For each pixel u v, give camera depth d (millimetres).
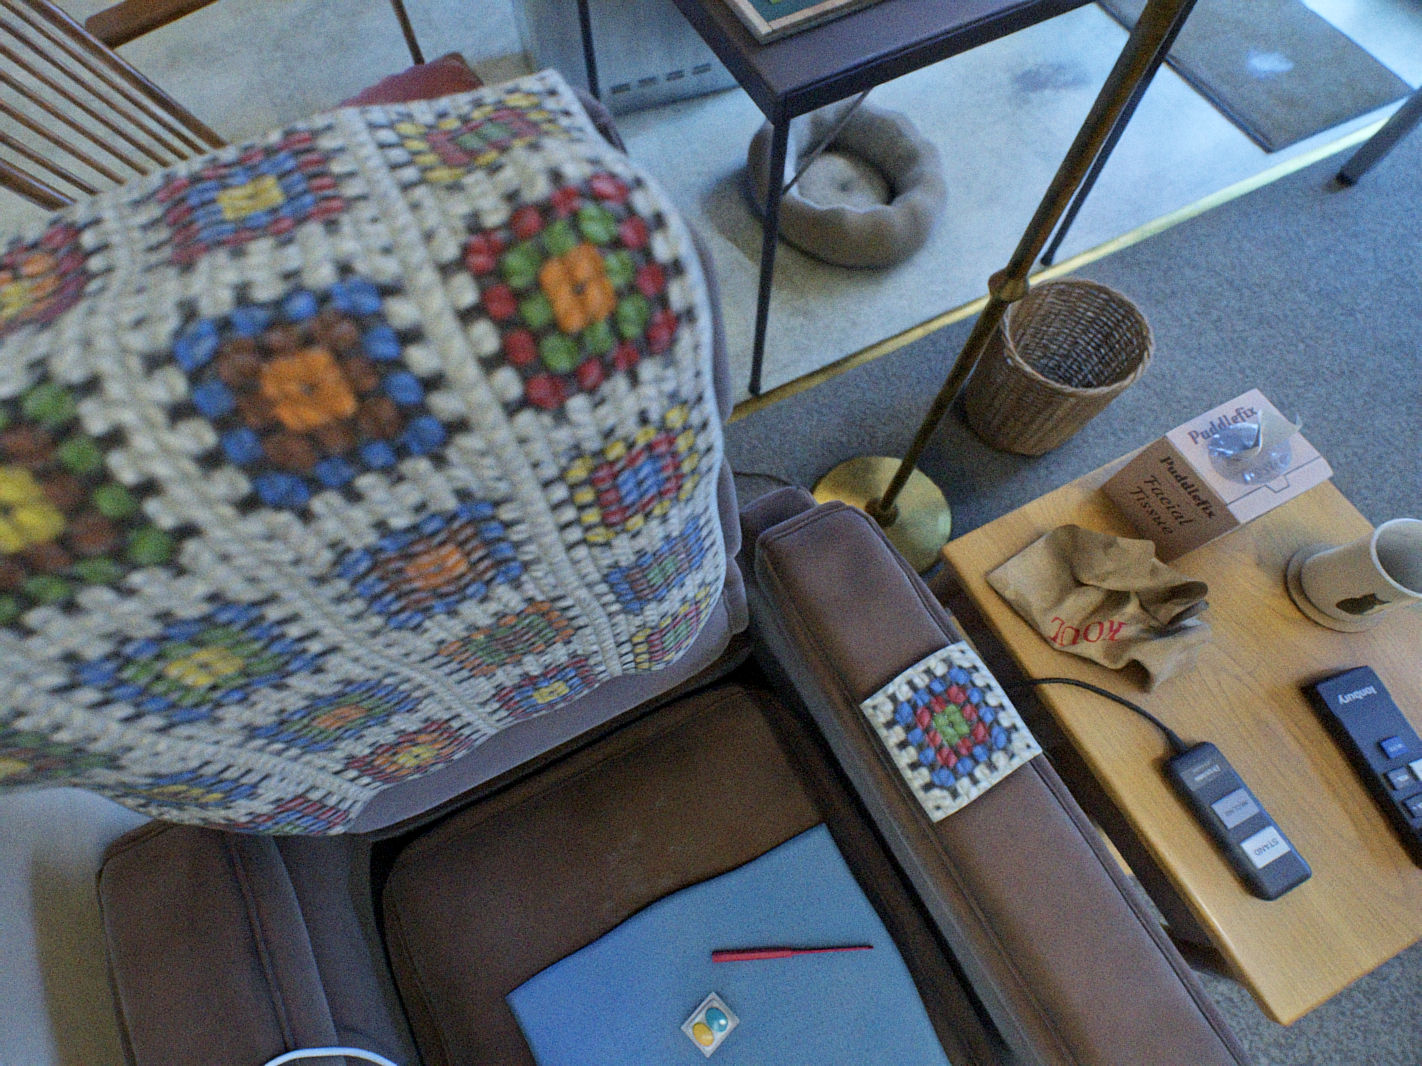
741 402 1558
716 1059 727
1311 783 726
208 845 675
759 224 1730
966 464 1496
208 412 294
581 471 381
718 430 425
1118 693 761
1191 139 1798
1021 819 661
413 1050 795
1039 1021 625
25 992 641
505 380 322
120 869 671
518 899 788
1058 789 690
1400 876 695
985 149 1800
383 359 307
